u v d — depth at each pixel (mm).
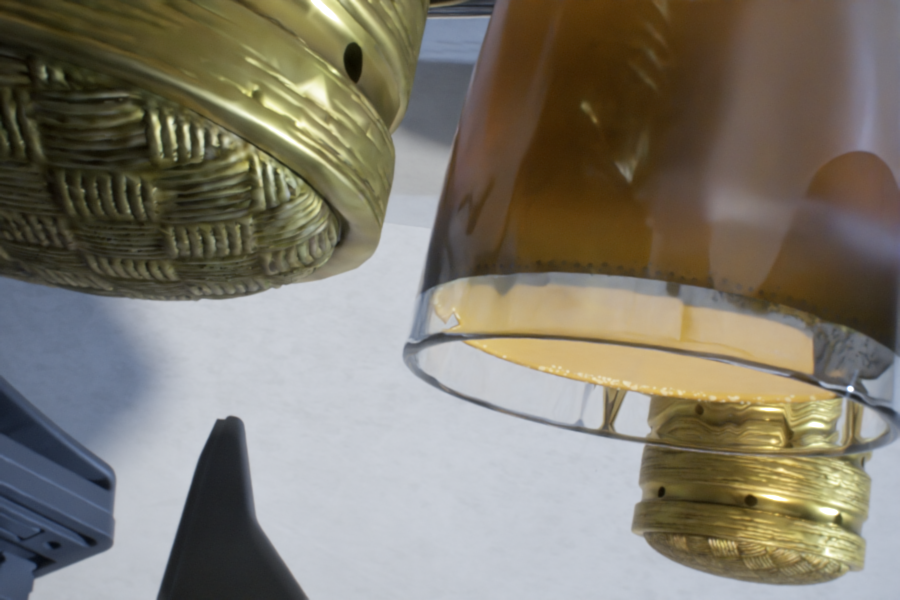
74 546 237
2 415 234
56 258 103
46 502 224
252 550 102
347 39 97
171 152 87
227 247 100
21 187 90
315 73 91
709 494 318
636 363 213
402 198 480
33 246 101
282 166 94
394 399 597
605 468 573
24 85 82
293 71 89
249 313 621
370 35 99
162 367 618
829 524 314
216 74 84
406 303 611
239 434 129
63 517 228
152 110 85
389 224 625
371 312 612
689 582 553
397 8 102
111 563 591
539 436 582
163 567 587
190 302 627
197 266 103
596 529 565
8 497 224
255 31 86
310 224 101
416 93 378
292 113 89
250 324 619
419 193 470
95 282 111
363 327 610
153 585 585
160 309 628
